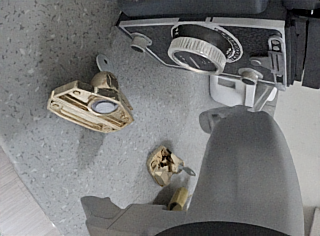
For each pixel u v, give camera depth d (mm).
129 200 226
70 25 126
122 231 77
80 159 160
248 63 130
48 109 120
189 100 275
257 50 110
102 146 176
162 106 231
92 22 139
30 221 1006
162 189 279
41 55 116
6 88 104
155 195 268
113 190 200
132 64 181
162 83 221
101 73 133
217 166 69
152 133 229
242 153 67
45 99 126
